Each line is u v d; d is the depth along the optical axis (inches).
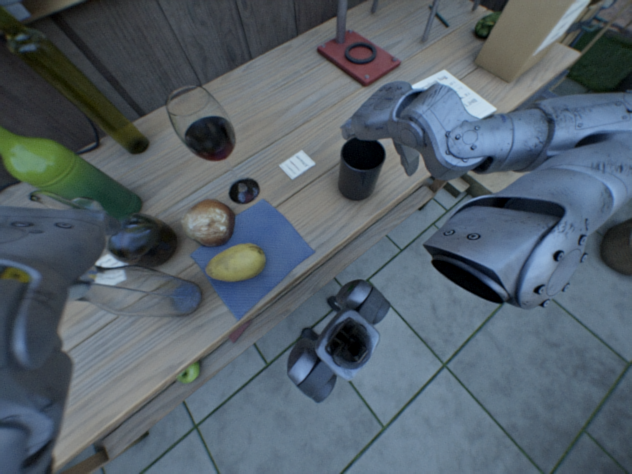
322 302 48.23
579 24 31.44
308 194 18.42
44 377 4.37
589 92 67.21
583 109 7.29
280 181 18.99
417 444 38.98
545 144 7.75
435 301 47.41
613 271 48.21
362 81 22.45
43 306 4.13
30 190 19.66
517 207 7.22
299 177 19.07
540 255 5.03
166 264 16.71
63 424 13.32
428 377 42.49
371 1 28.33
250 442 39.98
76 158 13.79
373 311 20.24
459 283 7.50
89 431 13.14
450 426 39.70
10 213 5.68
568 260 5.31
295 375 19.16
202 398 42.64
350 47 23.74
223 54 25.74
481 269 5.41
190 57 24.01
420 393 41.70
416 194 47.02
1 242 4.74
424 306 47.13
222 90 23.38
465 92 21.59
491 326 45.31
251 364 44.41
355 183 15.56
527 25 18.86
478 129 7.98
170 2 20.17
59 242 5.44
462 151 8.22
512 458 37.82
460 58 23.78
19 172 12.07
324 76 23.55
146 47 21.48
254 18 25.08
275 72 24.09
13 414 3.84
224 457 39.35
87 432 13.13
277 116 21.72
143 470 39.26
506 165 8.51
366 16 27.20
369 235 44.10
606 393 40.60
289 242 16.89
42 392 4.18
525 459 37.71
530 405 40.40
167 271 16.51
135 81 22.62
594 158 6.26
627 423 38.90
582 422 39.24
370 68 22.88
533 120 7.70
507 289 5.48
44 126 21.02
